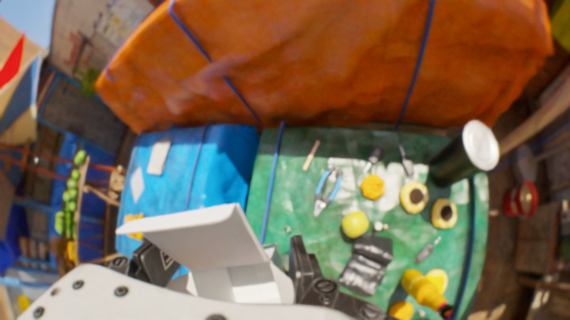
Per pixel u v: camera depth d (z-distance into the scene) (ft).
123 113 2.410
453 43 0.740
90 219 6.259
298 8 0.851
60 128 4.310
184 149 2.188
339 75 1.415
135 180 2.496
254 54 1.264
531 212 1.409
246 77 1.662
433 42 0.810
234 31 1.084
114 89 1.760
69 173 5.275
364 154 1.594
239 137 2.271
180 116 2.373
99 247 6.846
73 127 5.215
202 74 1.580
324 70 1.484
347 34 1.036
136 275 0.185
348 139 1.682
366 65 1.290
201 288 0.350
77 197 3.300
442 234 1.151
